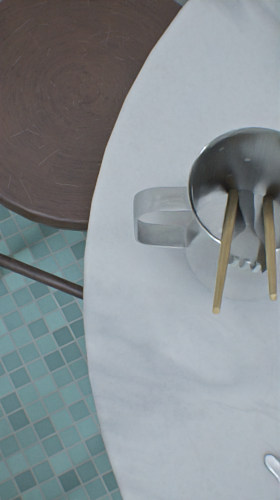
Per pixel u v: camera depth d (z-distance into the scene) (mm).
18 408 1546
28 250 1623
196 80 869
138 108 861
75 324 1585
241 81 868
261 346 798
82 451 1526
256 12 889
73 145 1183
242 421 780
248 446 774
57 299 1598
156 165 845
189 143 851
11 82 1208
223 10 889
